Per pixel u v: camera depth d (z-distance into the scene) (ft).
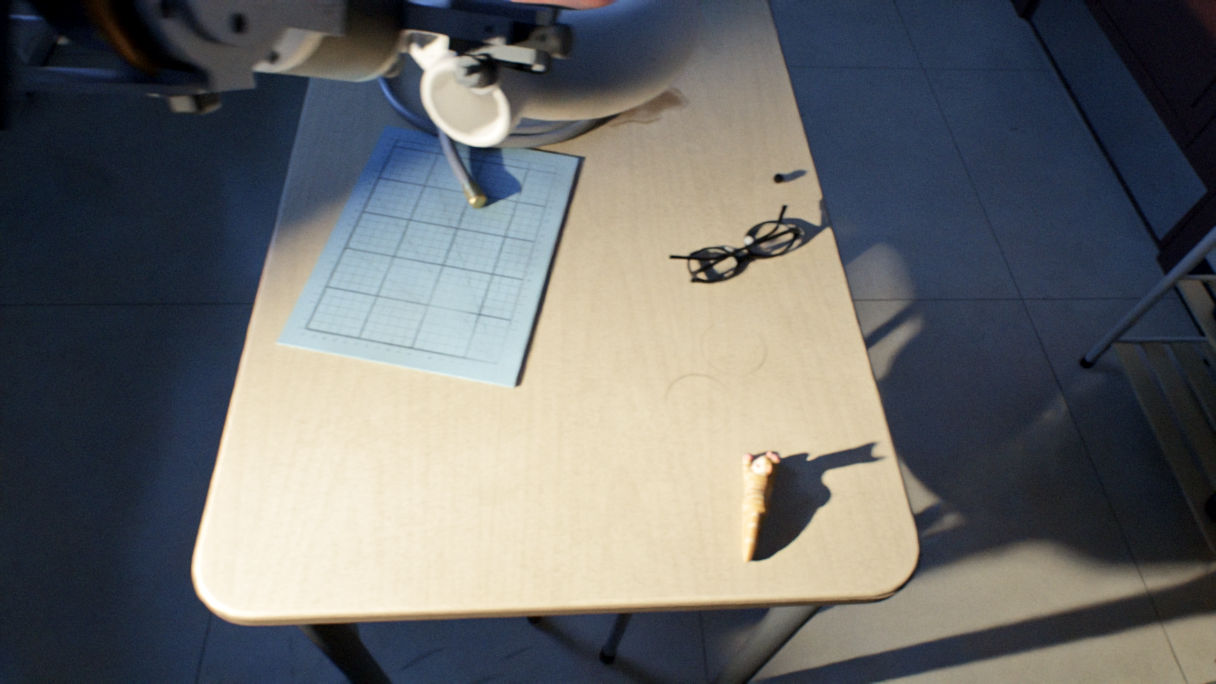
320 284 2.526
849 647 4.373
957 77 7.267
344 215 2.693
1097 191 6.526
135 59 0.752
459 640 4.277
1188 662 4.432
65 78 0.755
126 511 4.568
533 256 2.640
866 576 2.107
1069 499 4.951
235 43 0.759
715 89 3.194
